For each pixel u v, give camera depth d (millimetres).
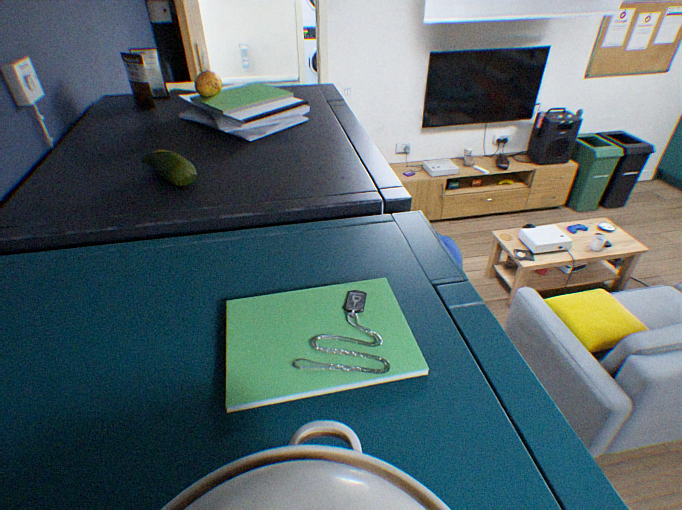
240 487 287
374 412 452
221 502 278
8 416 451
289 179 903
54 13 1205
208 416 449
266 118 1082
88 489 390
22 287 619
